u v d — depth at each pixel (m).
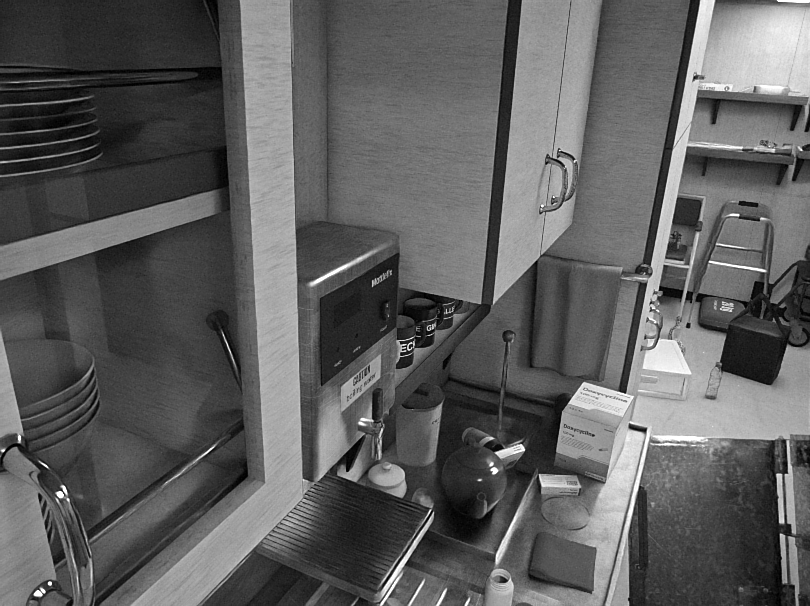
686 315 4.834
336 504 1.202
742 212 4.761
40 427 0.523
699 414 3.509
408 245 1.102
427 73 0.988
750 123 4.551
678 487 2.163
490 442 1.502
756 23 4.341
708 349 4.289
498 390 1.843
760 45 4.372
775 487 2.193
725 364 3.968
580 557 1.250
